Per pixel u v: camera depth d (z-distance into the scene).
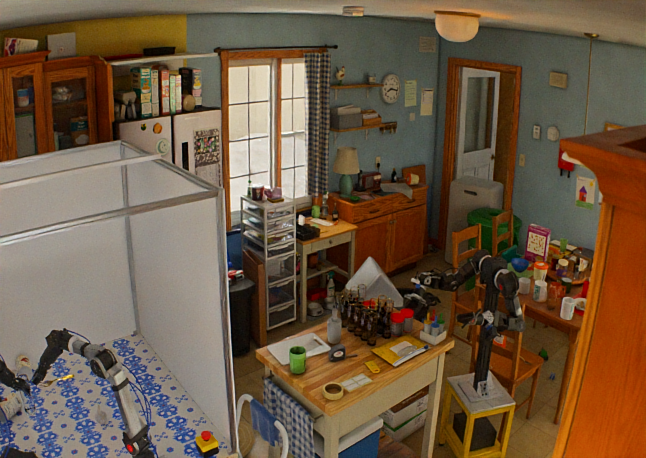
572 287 3.919
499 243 5.294
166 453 2.028
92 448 1.999
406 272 6.149
